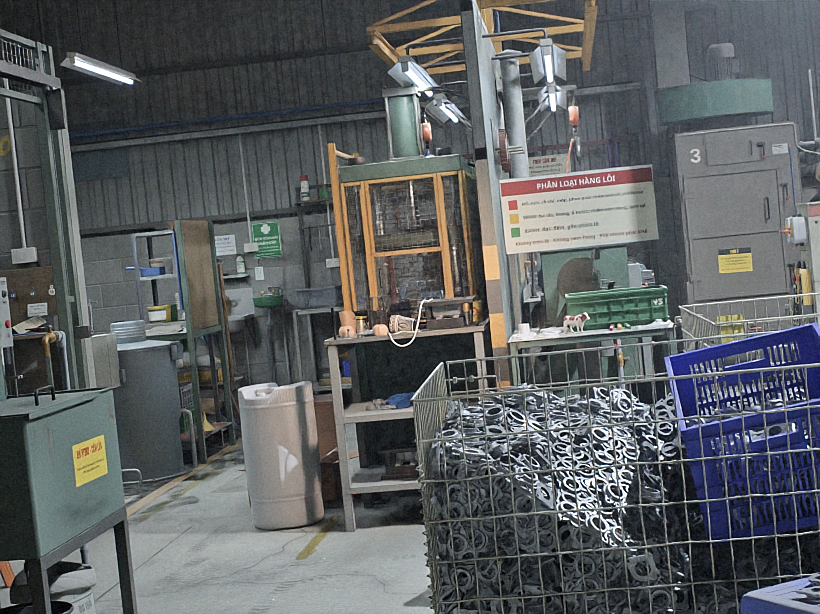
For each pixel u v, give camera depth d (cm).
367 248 689.6
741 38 1146.5
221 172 1200.6
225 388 982.1
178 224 899.0
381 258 767.2
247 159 1198.7
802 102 1144.4
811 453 315.8
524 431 321.5
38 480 412.7
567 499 333.1
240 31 1192.3
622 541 320.8
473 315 665.7
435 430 383.7
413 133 725.0
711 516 336.7
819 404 325.8
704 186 1035.5
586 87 1147.5
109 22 1205.0
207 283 960.8
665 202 1150.3
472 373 693.7
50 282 690.3
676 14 1063.1
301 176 1166.6
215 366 991.7
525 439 336.7
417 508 674.7
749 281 1035.3
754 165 1031.6
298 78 1189.0
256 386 670.4
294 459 652.3
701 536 346.5
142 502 773.3
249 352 1195.5
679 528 356.7
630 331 601.2
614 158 1163.9
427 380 368.5
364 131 1185.0
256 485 656.1
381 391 699.3
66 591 462.2
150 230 1011.5
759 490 333.7
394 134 726.6
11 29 1214.8
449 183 687.4
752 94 1038.0
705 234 1035.8
